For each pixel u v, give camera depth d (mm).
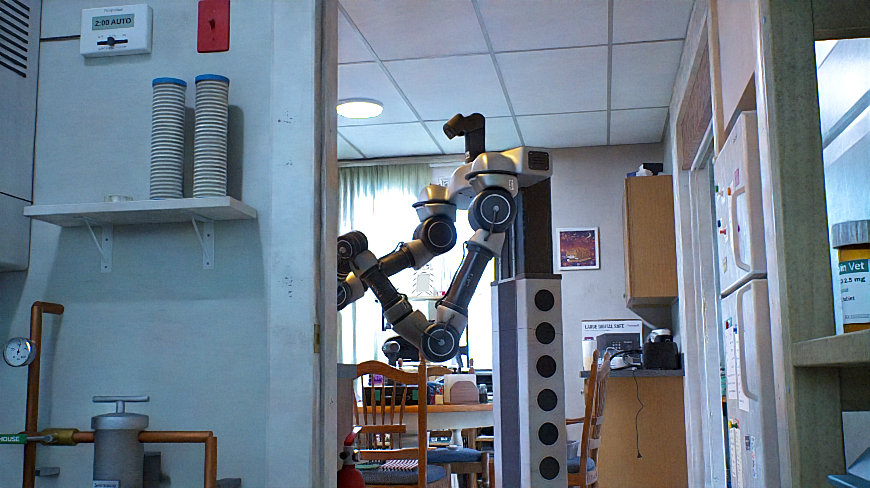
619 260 6843
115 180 1953
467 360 6774
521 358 2663
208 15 1962
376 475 3950
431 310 7017
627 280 6196
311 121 1882
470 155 2771
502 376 2778
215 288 1882
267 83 1924
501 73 5315
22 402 1920
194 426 1849
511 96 5743
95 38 1974
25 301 1950
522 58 5073
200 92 1838
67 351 1918
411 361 6485
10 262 1892
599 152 6979
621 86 5570
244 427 1831
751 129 2847
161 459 1852
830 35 767
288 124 1884
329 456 1902
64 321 1929
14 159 1917
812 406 715
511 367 2722
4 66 1896
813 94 747
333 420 1939
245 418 1833
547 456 2607
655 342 5677
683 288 5524
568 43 4848
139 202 1782
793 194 739
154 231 1922
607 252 6866
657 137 6771
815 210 734
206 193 1803
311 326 1824
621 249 6852
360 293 2821
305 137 1880
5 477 1903
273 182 1870
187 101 1949
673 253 5852
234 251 1885
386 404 4225
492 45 4867
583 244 6891
